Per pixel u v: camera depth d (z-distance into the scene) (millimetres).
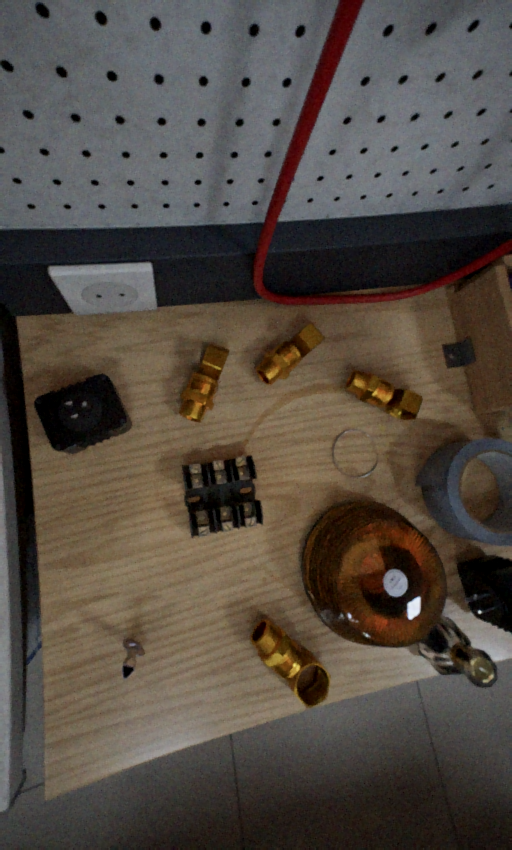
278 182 274
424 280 498
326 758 1247
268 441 445
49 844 1114
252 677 405
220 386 446
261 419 448
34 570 632
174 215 347
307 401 460
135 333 440
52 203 315
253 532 426
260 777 1210
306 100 221
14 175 286
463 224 410
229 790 1193
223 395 445
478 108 299
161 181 308
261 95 255
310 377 465
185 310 453
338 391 468
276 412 452
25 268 340
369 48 242
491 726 1342
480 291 462
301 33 227
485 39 254
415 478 467
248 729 1223
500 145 340
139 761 379
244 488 432
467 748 1320
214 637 404
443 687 1336
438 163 344
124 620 393
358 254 404
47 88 234
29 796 1120
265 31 223
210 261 370
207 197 332
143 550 406
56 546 394
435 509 448
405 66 257
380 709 1293
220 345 454
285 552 429
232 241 366
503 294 436
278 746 1229
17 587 402
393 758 1278
